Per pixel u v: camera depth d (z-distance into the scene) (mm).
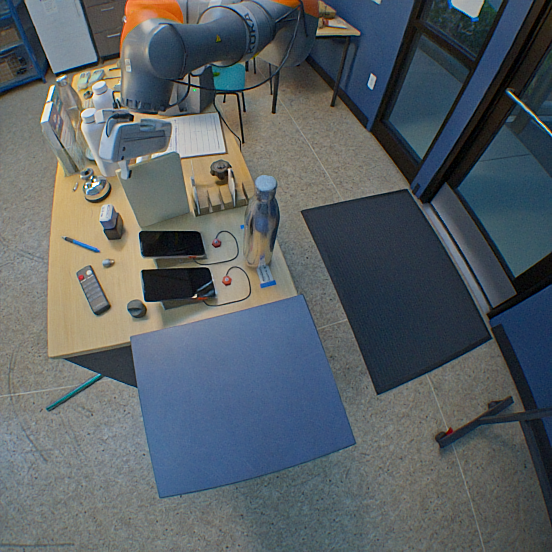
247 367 581
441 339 1520
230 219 814
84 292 703
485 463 1151
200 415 537
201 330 622
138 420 1394
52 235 809
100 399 1444
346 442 499
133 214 833
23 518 1101
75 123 1019
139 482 1239
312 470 1250
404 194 2050
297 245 1870
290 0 574
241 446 507
